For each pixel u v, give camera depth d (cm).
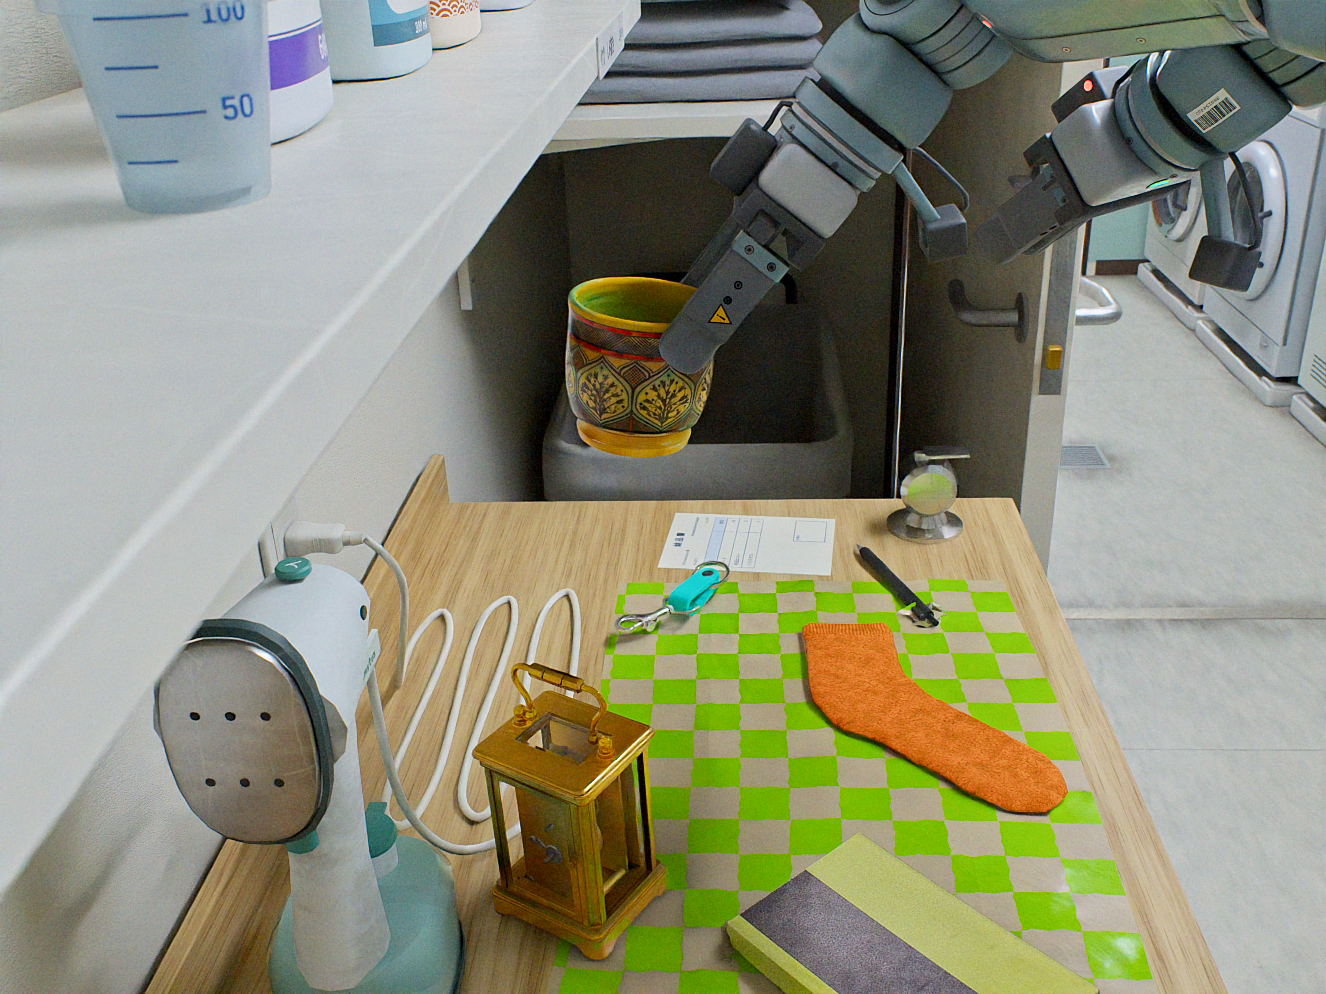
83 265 28.7
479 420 148.4
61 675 14.3
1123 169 67.1
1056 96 115.3
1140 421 357.4
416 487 114.4
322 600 55.0
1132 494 316.3
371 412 105.6
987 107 147.9
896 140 69.2
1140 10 56.0
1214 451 337.6
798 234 68.1
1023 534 113.0
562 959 69.9
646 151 218.1
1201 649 253.2
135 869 64.4
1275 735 227.6
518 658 97.7
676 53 120.0
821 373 199.1
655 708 91.0
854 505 119.3
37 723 13.9
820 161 67.9
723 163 70.0
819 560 109.8
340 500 97.3
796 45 119.5
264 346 23.1
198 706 49.2
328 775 51.0
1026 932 70.3
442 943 64.7
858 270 225.1
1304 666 246.6
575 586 107.4
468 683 94.8
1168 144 66.0
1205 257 66.5
